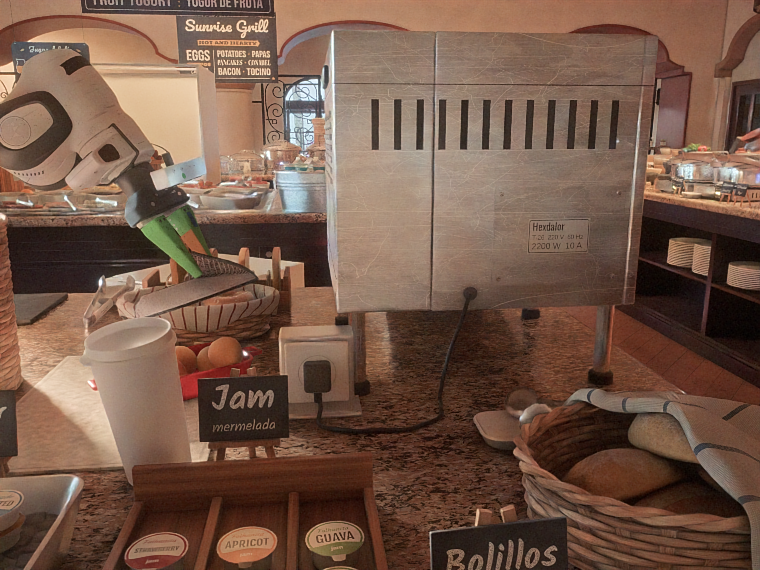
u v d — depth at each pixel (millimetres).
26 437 815
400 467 747
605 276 936
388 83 842
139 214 860
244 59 6749
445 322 1329
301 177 3224
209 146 5507
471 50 844
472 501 677
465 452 783
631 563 536
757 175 3733
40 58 843
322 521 622
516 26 9714
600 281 937
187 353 970
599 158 897
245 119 9733
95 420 863
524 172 890
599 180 904
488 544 426
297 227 3292
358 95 841
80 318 1363
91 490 700
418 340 1212
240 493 643
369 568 554
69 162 922
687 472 638
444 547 421
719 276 3813
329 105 972
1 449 656
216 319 1163
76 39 11783
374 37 827
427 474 732
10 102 827
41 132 827
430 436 824
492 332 1261
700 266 3951
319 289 1618
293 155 6533
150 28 9155
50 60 844
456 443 806
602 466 604
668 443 588
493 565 427
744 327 3910
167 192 900
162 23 9158
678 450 578
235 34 6684
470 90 856
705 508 570
